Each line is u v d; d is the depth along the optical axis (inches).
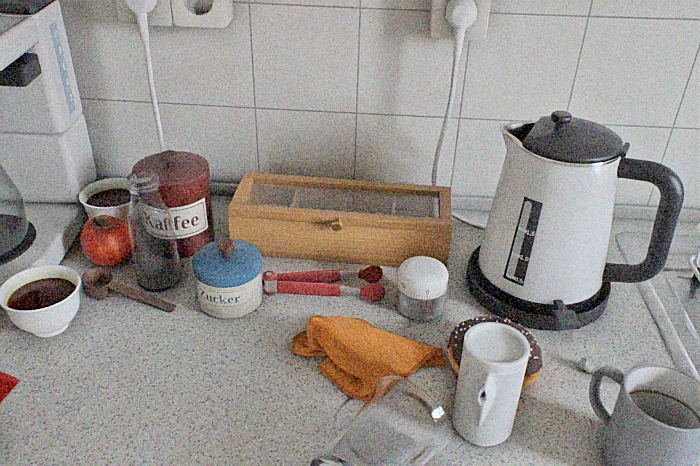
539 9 34.78
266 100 38.59
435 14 33.66
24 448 25.83
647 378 25.26
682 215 40.42
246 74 37.83
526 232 30.58
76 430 26.56
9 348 30.32
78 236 37.91
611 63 36.05
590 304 32.65
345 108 38.51
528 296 31.82
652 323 32.76
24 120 34.80
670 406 25.56
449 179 40.55
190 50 37.30
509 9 34.88
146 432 26.53
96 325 31.71
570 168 28.64
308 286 33.24
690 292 35.16
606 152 28.79
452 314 32.94
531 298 31.81
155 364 29.64
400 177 40.71
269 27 36.28
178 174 34.49
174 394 28.21
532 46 35.83
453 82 34.89
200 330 31.56
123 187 39.06
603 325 32.54
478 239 38.59
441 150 39.53
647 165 29.03
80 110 37.32
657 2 34.22
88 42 37.50
